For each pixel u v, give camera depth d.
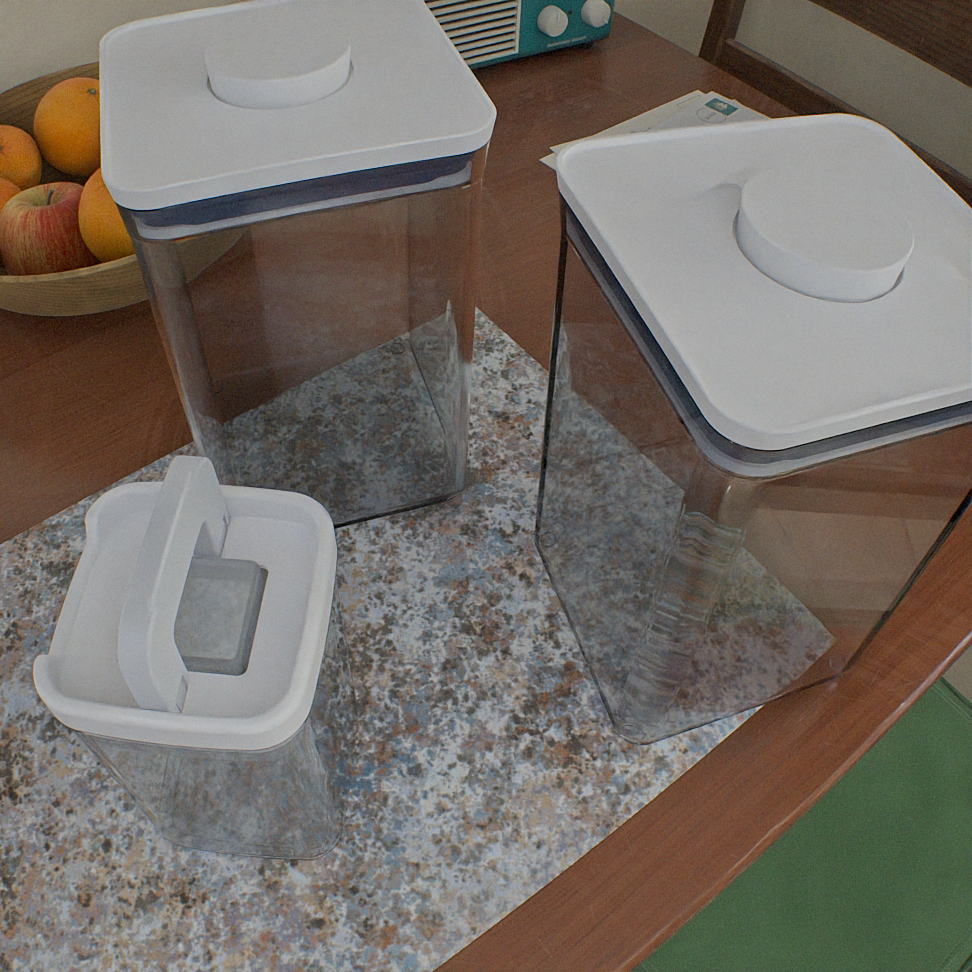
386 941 0.400
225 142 0.353
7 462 0.560
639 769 0.457
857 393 0.281
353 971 0.391
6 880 0.403
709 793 0.451
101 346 0.627
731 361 0.286
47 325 0.639
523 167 0.779
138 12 0.749
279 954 0.394
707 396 0.273
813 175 0.333
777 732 0.473
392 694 0.477
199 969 0.387
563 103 0.851
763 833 0.439
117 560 0.347
